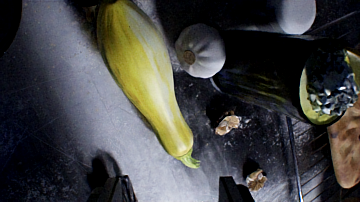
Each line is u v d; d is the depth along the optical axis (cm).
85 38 33.4
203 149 42.3
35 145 33.4
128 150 38.0
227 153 44.0
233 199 15.4
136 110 37.5
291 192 51.2
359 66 28.4
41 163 34.0
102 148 36.7
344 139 45.9
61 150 34.7
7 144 32.1
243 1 40.4
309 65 27.1
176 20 37.2
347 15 45.0
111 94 35.9
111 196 15.7
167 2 36.3
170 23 36.9
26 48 31.1
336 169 48.1
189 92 39.8
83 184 36.5
